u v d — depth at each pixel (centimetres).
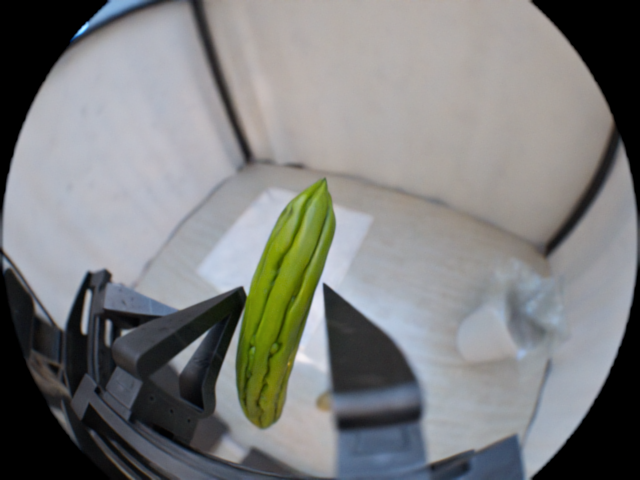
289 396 32.6
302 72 45.2
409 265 46.7
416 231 52.3
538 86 14.6
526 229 41.2
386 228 54.4
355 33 30.1
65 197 23.1
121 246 47.9
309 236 9.0
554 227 33.3
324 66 41.7
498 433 15.9
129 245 51.0
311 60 40.9
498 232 47.1
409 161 53.3
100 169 32.9
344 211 60.3
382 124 47.9
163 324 5.9
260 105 61.2
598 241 13.1
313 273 9.2
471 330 28.6
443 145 44.0
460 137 39.2
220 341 8.2
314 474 20.5
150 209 56.2
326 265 50.1
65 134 15.7
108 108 26.8
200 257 57.8
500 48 14.6
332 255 51.6
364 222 56.7
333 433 26.7
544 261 36.9
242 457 22.0
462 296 39.2
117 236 45.7
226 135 74.8
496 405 21.1
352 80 42.2
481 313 27.5
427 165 50.6
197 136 62.7
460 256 45.4
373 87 40.5
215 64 49.1
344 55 36.9
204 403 6.0
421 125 42.3
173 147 55.2
